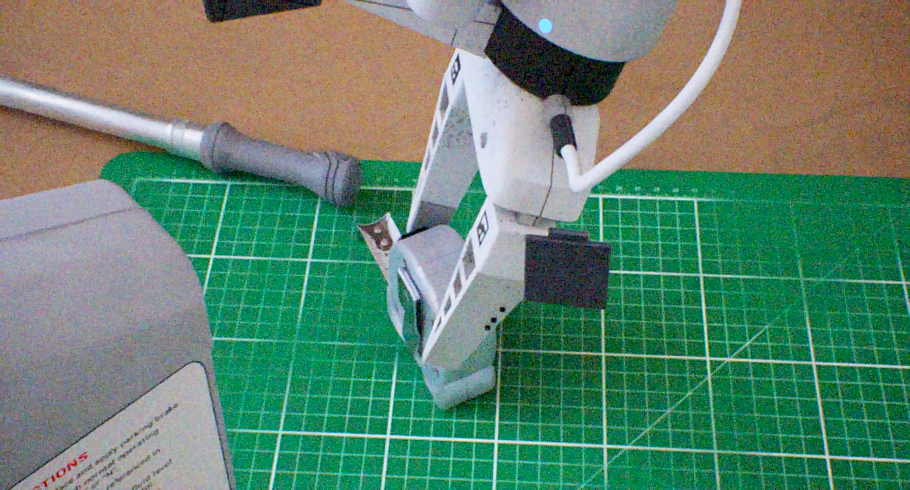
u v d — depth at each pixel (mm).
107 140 777
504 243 544
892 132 775
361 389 659
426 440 640
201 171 756
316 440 640
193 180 751
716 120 783
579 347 674
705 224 727
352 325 685
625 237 721
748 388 657
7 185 755
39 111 772
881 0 851
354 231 726
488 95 549
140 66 818
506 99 533
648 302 692
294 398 656
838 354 670
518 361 669
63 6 854
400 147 772
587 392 657
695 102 793
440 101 636
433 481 625
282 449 637
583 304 424
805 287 698
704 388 658
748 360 668
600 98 547
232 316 689
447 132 627
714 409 650
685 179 748
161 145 753
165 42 832
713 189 743
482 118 552
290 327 684
